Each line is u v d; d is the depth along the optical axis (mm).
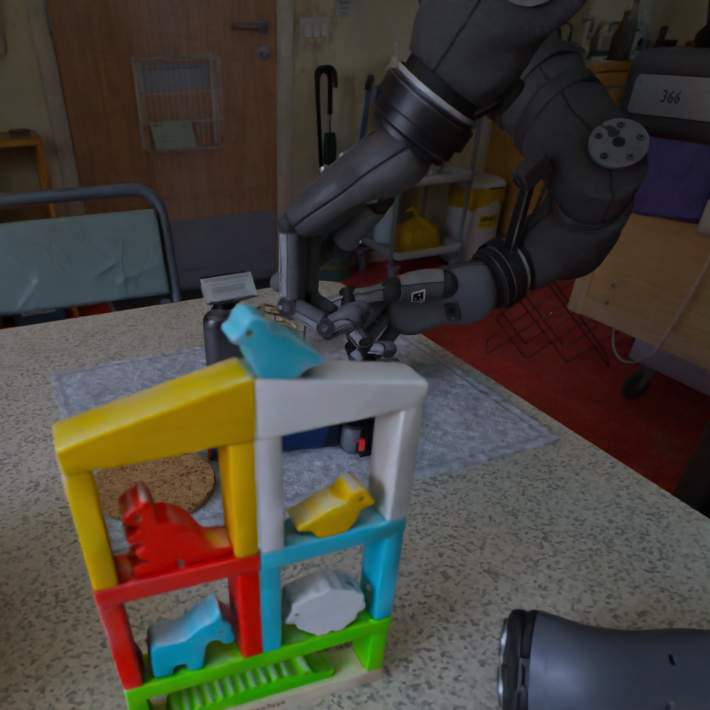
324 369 228
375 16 2683
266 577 270
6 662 365
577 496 477
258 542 256
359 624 314
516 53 338
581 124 503
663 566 415
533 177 511
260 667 331
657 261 1626
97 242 1112
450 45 337
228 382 211
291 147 2859
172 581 254
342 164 398
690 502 1065
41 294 1111
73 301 1128
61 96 2447
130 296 1152
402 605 393
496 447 527
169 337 740
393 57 2664
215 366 221
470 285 572
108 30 2379
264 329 200
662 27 2845
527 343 2483
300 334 728
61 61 2383
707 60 616
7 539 453
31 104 2427
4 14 2245
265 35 2576
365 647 334
